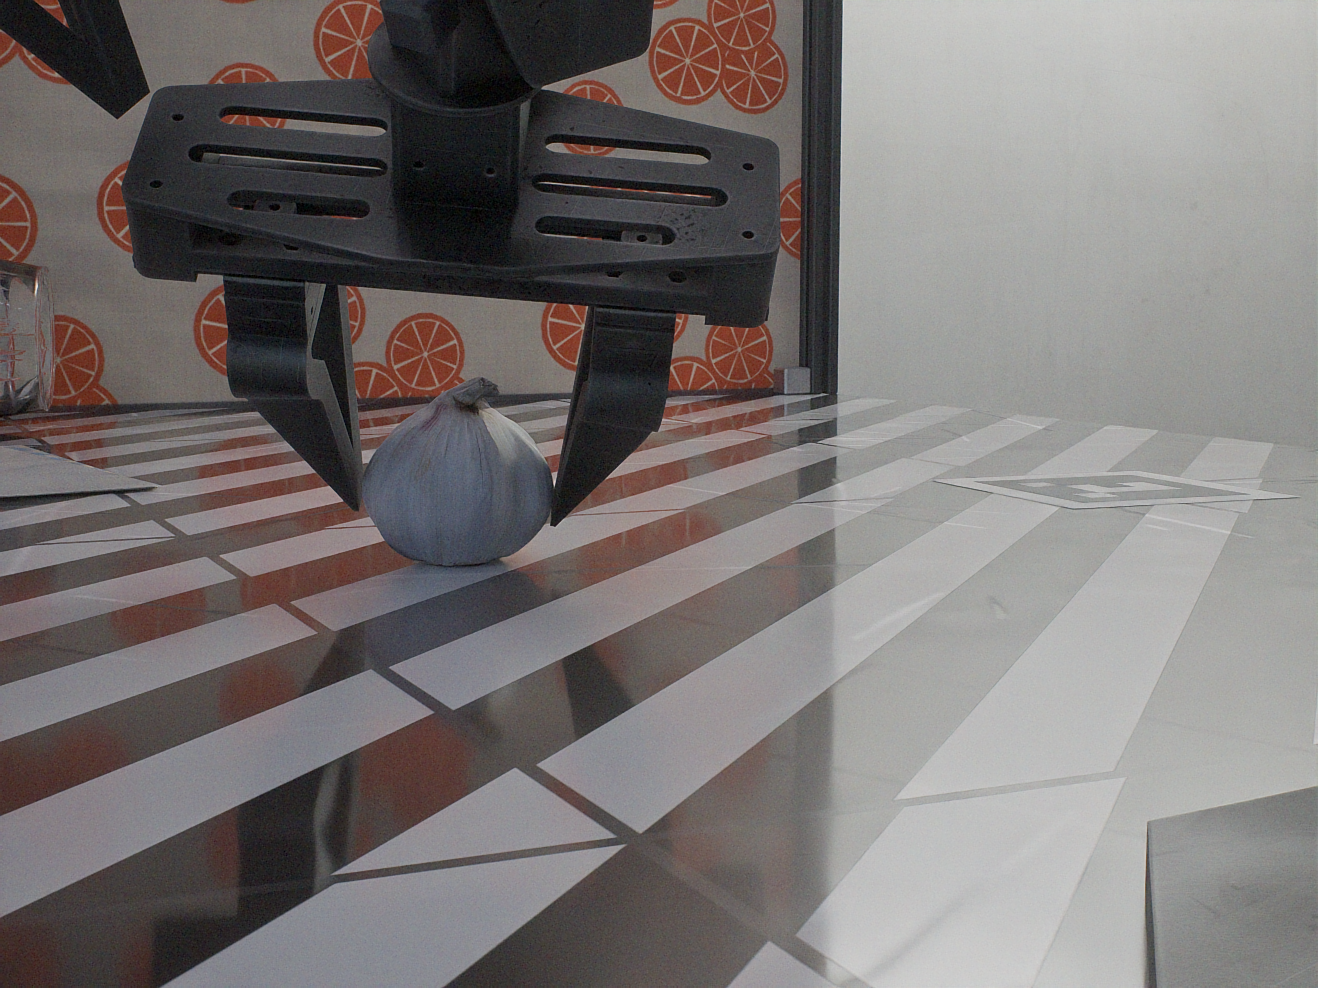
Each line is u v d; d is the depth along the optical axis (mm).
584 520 598
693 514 614
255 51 1087
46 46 417
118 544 542
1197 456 819
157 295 1078
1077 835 262
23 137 1039
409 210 425
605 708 338
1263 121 1579
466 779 290
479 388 499
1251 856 222
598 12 384
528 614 432
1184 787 286
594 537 559
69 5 464
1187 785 288
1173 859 221
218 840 258
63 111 1046
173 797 279
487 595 457
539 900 234
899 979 208
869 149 1427
